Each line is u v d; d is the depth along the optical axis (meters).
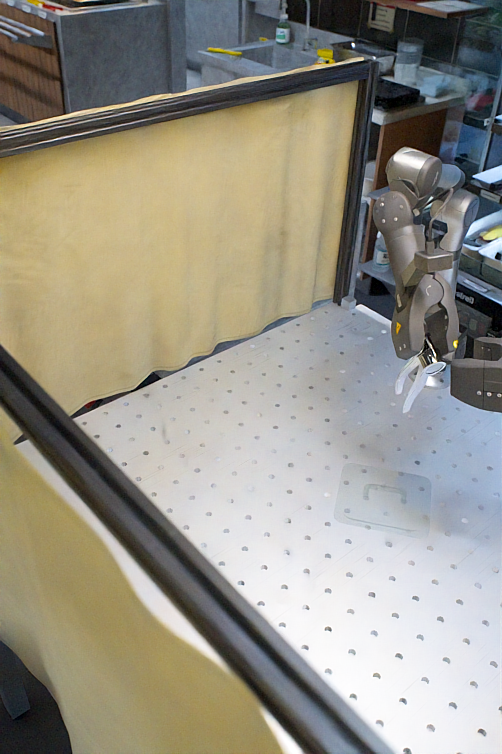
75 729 0.797
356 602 1.172
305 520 1.309
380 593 1.188
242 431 1.496
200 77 6.608
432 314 1.171
